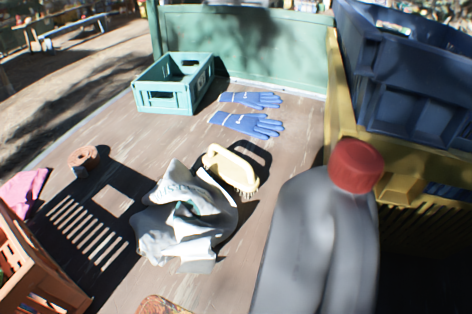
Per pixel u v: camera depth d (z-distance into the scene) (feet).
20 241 0.710
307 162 1.926
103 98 7.008
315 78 2.751
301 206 0.617
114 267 1.194
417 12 27.466
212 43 2.930
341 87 0.953
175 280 1.175
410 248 1.190
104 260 1.219
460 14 16.137
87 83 8.052
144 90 2.244
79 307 0.906
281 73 2.874
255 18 2.539
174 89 2.193
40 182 1.609
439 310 0.952
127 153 1.964
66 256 1.198
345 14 0.920
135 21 18.445
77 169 1.655
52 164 1.819
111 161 1.880
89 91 7.476
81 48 12.500
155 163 1.879
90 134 2.172
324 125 2.289
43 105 6.835
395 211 0.987
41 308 0.713
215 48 2.963
